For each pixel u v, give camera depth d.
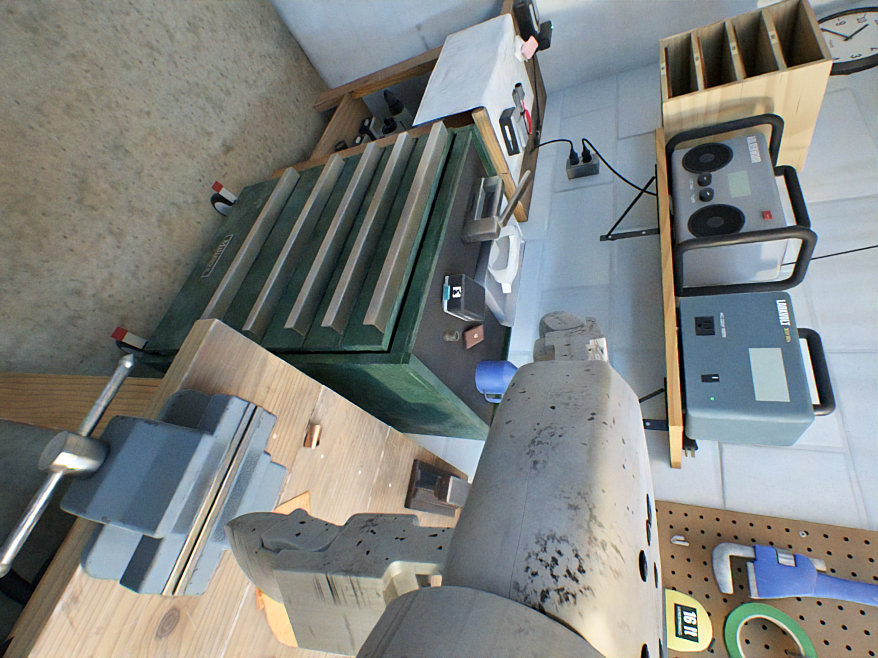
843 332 0.854
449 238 0.881
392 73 1.651
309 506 0.570
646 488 0.109
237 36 1.527
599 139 1.467
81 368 1.079
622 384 0.120
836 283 0.907
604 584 0.075
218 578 0.455
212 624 0.447
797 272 0.820
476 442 1.069
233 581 0.470
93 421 0.321
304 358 0.814
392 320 0.744
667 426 0.875
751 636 0.672
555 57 1.620
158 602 0.401
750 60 1.122
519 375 0.129
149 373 1.220
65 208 1.064
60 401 0.672
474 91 1.144
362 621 0.105
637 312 1.068
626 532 0.084
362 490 0.671
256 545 0.128
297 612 0.112
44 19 1.043
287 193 1.164
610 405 0.105
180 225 1.317
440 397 0.810
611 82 1.607
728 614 0.662
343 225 0.928
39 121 1.026
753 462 0.805
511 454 0.098
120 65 1.187
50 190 1.039
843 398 0.798
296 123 1.760
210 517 0.323
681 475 0.844
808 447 0.785
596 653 0.062
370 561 0.106
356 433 0.664
